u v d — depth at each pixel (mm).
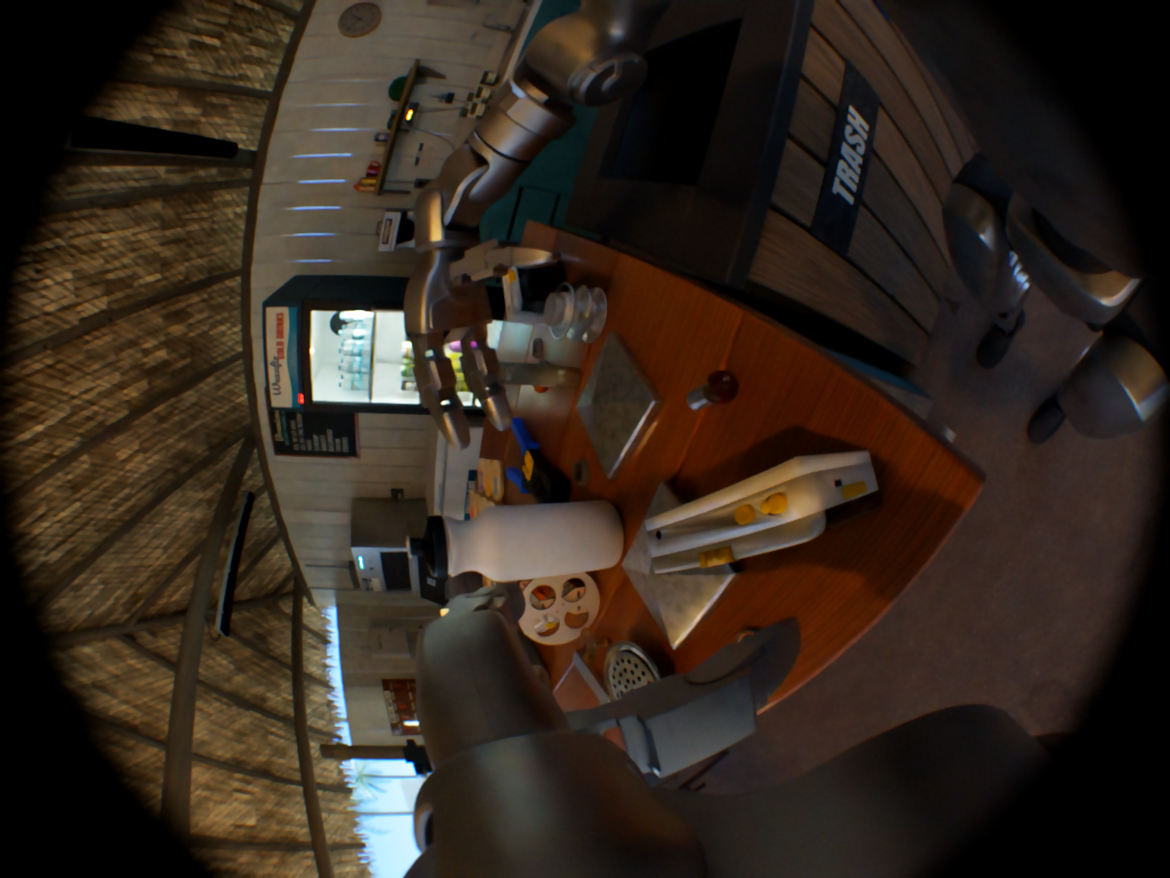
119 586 1040
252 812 957
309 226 1902
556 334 443
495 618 121
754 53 271
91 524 859
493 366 365
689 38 374
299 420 2551
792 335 231
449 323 315
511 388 733
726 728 82
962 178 188
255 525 2929
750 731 83
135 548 1263
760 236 368
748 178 327
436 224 285
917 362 718
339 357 2383
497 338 2548
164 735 786
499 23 1538
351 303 1716
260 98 1263
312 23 995
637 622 353
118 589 1028
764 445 239
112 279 846
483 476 880
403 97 1516
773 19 227
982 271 232
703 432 293
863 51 243
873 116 308
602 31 154
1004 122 52
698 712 82
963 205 199
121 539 1132
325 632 3853
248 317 2064
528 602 384
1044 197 65
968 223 202
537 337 617
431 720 69
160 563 1536
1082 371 125
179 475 1804
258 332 2080
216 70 805
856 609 161
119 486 1146
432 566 309
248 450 2424
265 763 1500
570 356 506
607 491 417
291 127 1428
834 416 192
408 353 2092
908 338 633
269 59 1117
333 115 1530
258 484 2938
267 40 976
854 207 386
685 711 82
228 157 1001
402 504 3244
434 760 59
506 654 95
